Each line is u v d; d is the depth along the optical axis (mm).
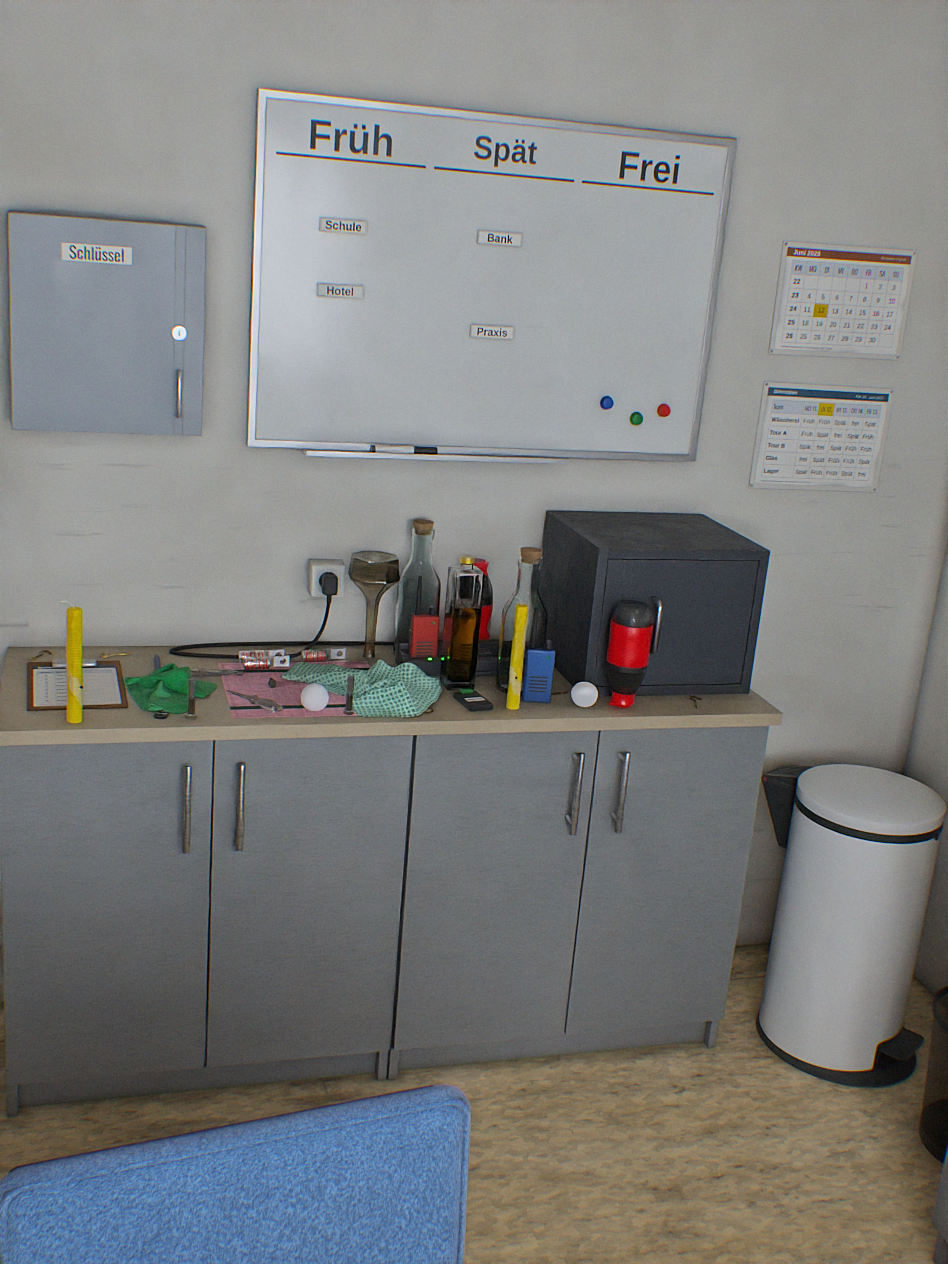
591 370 2789
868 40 2745
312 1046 2645
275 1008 2597
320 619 2812
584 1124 2655
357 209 2566
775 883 3338
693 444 2898
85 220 2384
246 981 2562
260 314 2578
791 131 2761
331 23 2467
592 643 2617
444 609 2880
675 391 2852
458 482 2801
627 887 2728
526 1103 2703
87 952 2457
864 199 2848
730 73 2691
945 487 3119
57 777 2341
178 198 2489
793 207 2812
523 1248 2322
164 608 2717
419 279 2638
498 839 2614
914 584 3178
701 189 2733
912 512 3116
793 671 3162
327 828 2509
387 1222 1254
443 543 2833
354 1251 1250
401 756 2504
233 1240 1194
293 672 2632
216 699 2472
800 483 3012
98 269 2414
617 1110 2705
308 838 2505
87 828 2384
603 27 2598
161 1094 2637
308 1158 1207
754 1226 2420
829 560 3096
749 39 2680
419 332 2669
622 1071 2831
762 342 2886
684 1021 2873
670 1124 2676
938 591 3194
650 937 2782
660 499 2935
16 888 2383
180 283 2458
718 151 2718
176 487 2650
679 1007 2858
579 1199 2450
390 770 2507
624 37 2614
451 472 2790
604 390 2810
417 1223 1270
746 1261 2336
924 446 3070
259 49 2448
